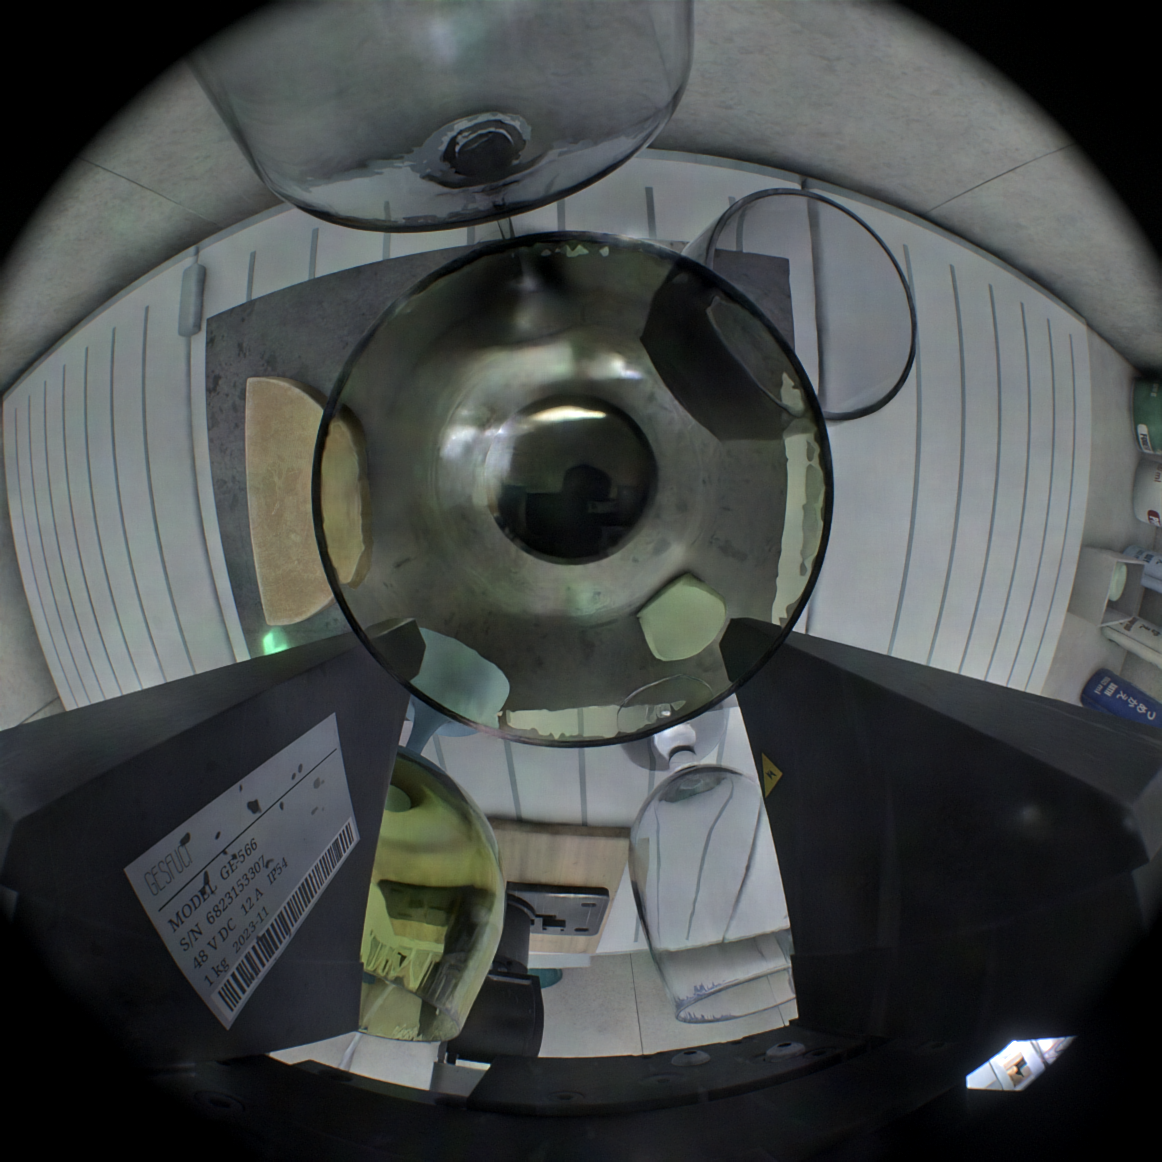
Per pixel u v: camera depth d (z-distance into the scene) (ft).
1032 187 0.265
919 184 0.447
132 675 0.798
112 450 0.609
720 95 0.370
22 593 0.701
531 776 0.894
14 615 0.656
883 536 0.752
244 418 0.628
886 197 0.538
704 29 0.227
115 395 0.570
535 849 0.915
